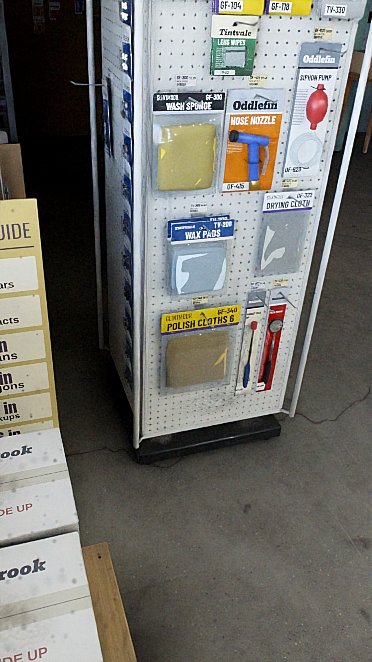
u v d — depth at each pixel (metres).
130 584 1.564
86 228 3.539
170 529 1.722
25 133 4.769
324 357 2.517
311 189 1.517
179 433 1.965
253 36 1.227
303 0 1.228
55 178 4.274
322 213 3.966
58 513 0.879
